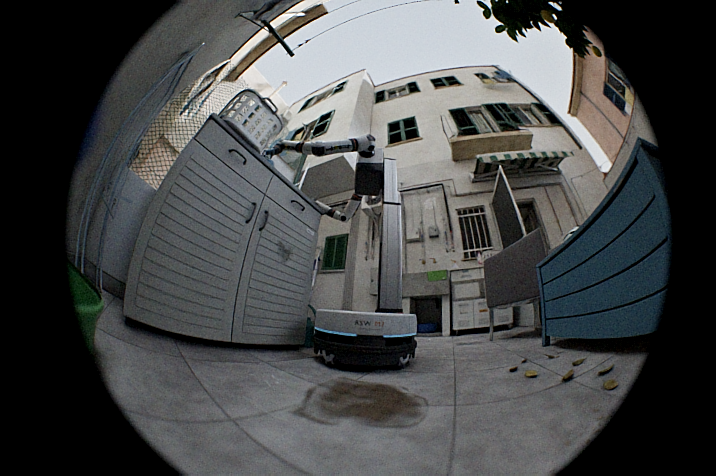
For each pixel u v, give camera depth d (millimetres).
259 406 233
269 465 78
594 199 1802
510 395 257
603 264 238
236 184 701
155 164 2420
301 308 1001
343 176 4038
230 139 654
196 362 298
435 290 2257
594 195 1814
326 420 245
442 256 2944
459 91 4607
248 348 674
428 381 505
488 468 59
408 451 149
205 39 265
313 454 130
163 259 372
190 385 177
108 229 248
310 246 1159
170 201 408
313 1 1863
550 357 381
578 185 2089
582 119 2779
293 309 939
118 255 312
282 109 7372
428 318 2631
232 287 637
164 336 323
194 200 508
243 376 356
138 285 257
